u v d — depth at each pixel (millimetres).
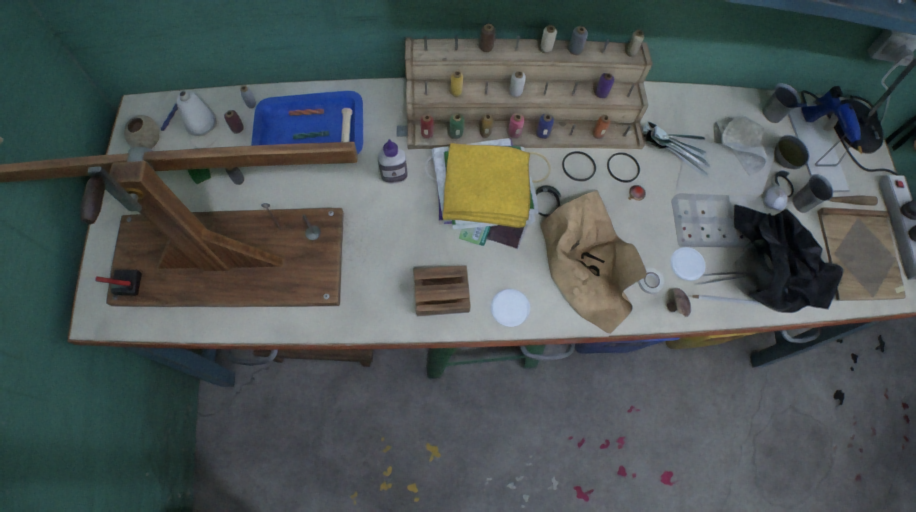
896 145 1269
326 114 1087
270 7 920
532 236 1003
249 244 961
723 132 1071
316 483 1529
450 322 942
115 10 876
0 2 733
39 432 850
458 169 1011
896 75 1066
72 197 1003
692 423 1613
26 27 813
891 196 1036
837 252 995
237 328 927
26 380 831
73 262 1006
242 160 670
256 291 930
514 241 992
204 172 987
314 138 1066
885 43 937
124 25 915
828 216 1025
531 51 1001
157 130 1039
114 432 1115
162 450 1339
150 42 968
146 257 946
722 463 1566
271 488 1517
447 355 1424
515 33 1014
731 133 1079
